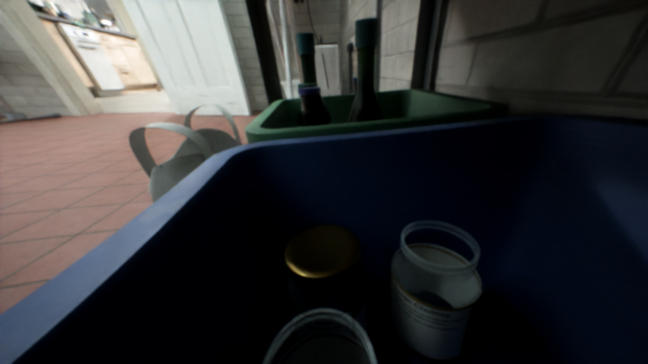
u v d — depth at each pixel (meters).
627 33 0.251
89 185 0.912
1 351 0.067
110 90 4.080
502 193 0.253
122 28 5.475
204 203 0.141
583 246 0.208
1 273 0.541
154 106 2.963
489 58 0.405
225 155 0.195
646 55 0.240
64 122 2.050
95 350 0.077
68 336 0.072
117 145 1.399
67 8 4.379
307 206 0.240
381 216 0.252
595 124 0.202
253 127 0.287
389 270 0.280
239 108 2.116
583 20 0.282
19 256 0.583
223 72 2.006
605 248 0.195
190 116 0.630
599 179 0.198
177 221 0.117
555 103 0.308
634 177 0.182
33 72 2.195
